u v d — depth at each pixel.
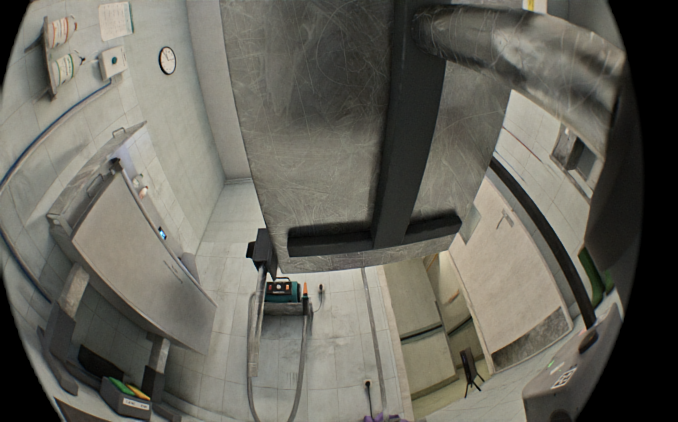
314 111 0.294
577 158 0.405
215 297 1.679
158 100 1.465
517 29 0.057
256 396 1.037
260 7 0.204
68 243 0.295
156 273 0.786
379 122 0.307
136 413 0.274
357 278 1.833
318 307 1.639
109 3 0.537
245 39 0.227
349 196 0.392
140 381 0.683
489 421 0.258
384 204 0.354
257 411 0.942
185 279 1.050
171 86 1.656
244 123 0.297
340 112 0.296
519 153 1.080
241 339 1.395
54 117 0.319
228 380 1.103
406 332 2.369
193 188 2.166
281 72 0.258
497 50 0.080
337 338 1.417
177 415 0.540
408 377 1.864
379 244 0.424
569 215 0.530
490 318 1.087
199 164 2.333
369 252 0.508
